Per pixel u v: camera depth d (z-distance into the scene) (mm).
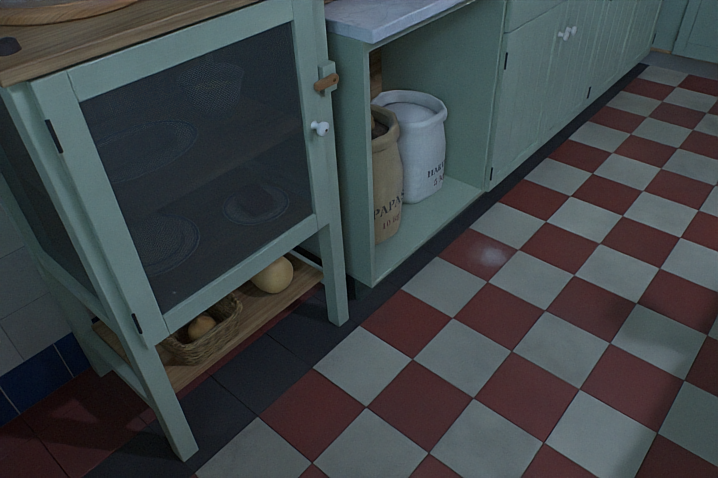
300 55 1086
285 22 1025
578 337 1609
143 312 1044
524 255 1887
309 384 1518
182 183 1004
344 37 1220
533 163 2322
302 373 1547
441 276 1823
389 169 1624
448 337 1626
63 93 776
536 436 1376
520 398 1460
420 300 1744
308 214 1322
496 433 1386
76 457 1378
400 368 1548
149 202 969
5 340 1362
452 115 1914
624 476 1291
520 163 2125
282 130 1143
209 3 883
